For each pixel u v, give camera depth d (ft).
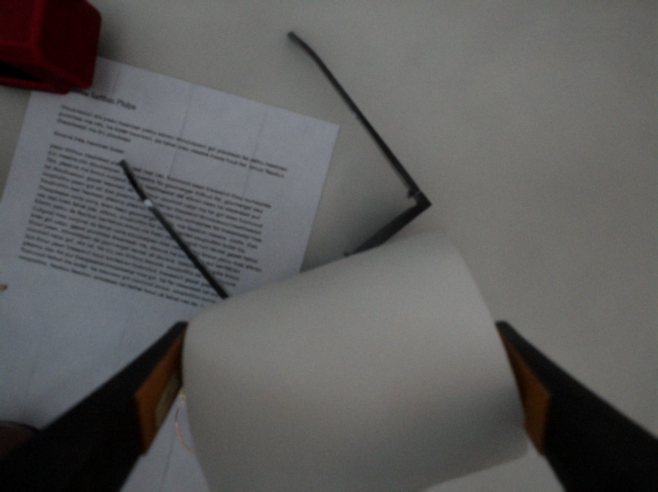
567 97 1.098
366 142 1.085
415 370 0.373
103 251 1.066
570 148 1.098
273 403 0.379
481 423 0.375
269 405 0.380
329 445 0.375
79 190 1.065
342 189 1.084
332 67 1.082
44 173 1.062
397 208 1.087
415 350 0.375
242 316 0.432
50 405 1.064
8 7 0.829
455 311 0.381
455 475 0.413
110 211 1.067
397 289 0.403
